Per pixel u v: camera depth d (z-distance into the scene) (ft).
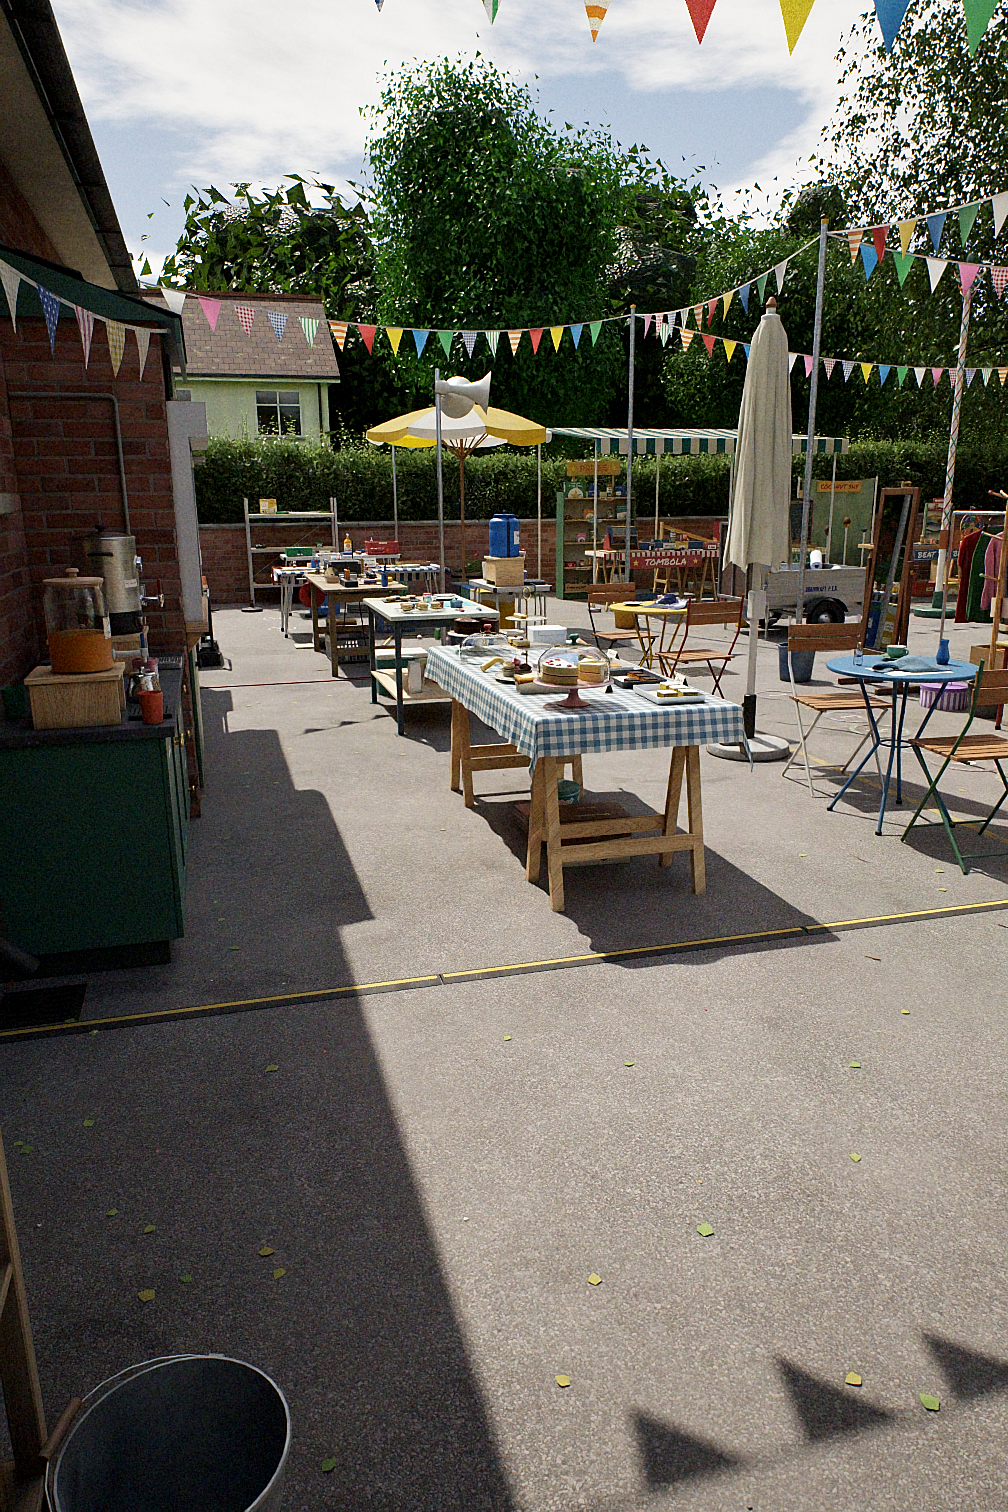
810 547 45.849
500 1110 8.411
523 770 18.738
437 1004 10.169
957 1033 9.536
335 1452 5.419
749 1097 8.559
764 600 19.104
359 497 49.951
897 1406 5.660
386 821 15.884
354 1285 6.563
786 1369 5.905
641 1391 5.769
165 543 15.035
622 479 53.581
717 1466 5.321
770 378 17.913
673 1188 7.449
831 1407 5.657
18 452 14.238
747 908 12.441
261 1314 6.337
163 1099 8.608
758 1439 5.470
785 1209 7.220
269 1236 7.004
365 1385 5.825
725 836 15.047
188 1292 6.518
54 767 10.247
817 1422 5.567
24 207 16.959
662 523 49.667
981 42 50.959
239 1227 7.093
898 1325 6.208
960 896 12.747
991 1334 6.136
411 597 23.827
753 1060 9.115
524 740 11.813
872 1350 6.030
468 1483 5.242
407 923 12.097
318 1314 6.333
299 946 11.507
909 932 11.723
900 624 25.110
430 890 13.099
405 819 15.973
